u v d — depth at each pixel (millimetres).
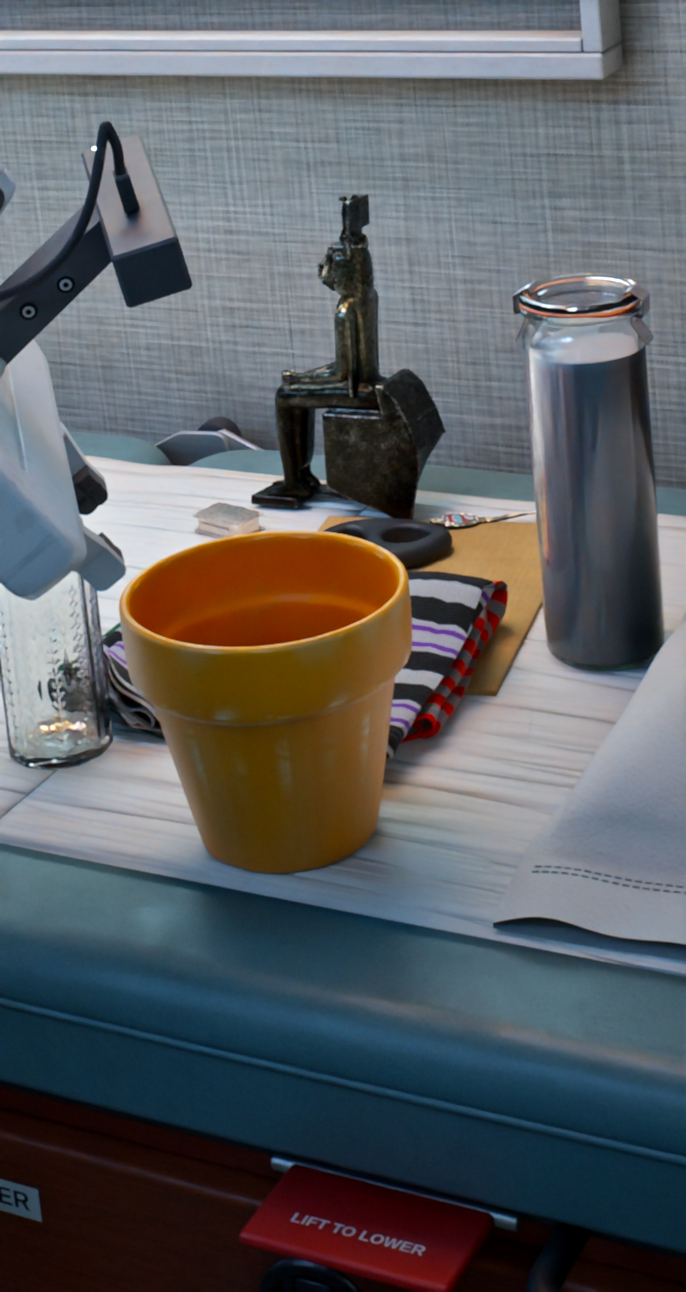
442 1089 1018
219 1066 1073
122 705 1308
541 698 1309
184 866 1169
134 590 1189
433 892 1124
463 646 1335
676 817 1100
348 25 1734
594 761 1143
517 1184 1008
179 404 1871
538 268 1700
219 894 1146
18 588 1023
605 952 1060
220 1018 1071
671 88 1626
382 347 1774
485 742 1265
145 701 1302
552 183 1682
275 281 1807
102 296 1886
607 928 1064
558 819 1144
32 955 1124
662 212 1647
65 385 1920
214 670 1108
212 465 1727
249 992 1071
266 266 1808
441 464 1769
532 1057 1004
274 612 1235
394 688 1281
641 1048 994
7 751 1308
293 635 1233
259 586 1238
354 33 1705
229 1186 1117
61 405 1926
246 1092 1069
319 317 1795
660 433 1680
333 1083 1041
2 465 1017
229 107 1796
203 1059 1077
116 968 1103
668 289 1656
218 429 1807
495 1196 1015
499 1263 1048
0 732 1331
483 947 1079
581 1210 995
